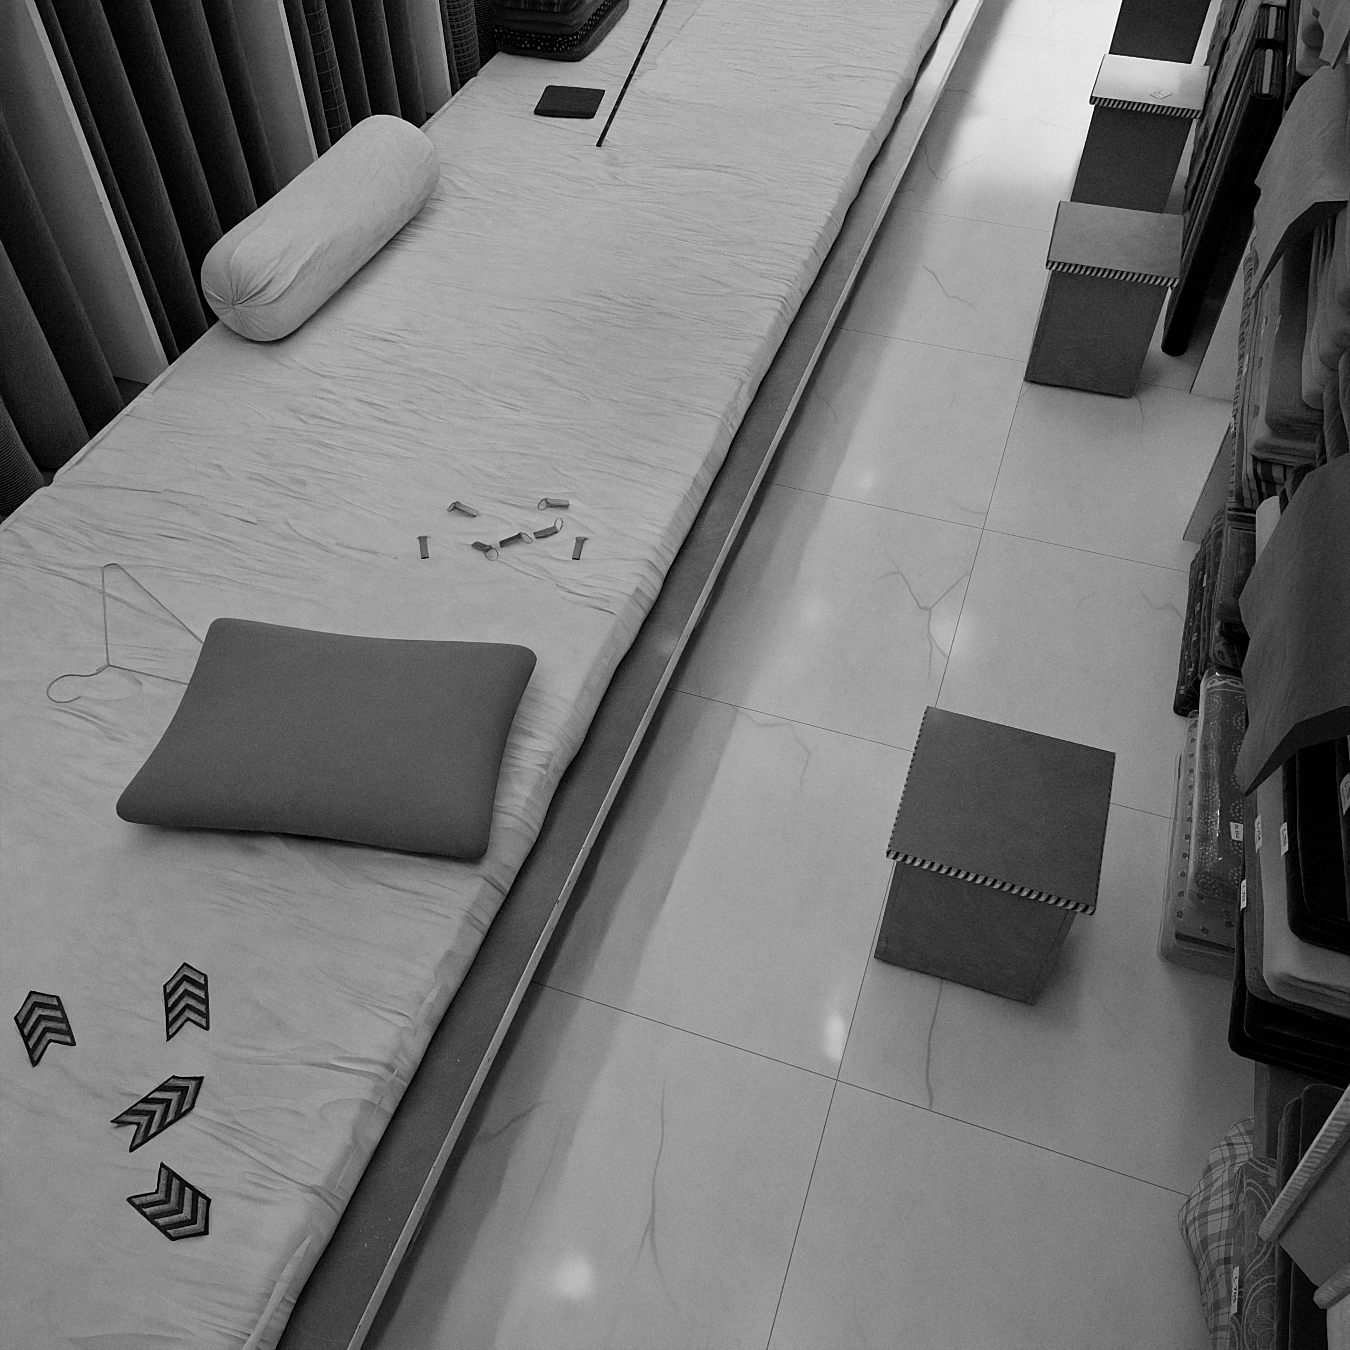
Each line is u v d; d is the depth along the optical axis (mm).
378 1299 1361
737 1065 1753
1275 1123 1092
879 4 3522
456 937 1559
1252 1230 990
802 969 1852
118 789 1704
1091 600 2370
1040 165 3522
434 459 2180
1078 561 2442
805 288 2613
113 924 1567
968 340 2950
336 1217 1364
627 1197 1634
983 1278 1570
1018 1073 1746
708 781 2084
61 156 2105
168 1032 1467
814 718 2176
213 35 2381
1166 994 1827
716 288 2551
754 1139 1684
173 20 2257
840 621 2334
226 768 1591
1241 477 1576
